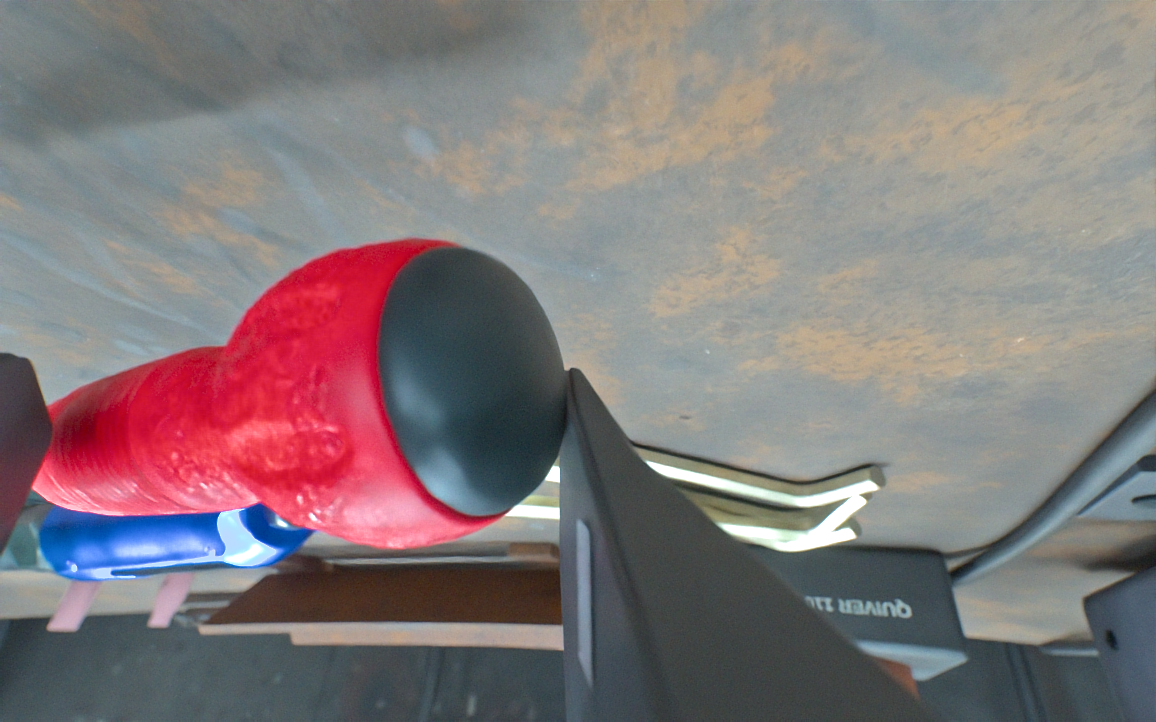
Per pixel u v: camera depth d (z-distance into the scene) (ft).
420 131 0.366
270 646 2.700
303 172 0.406
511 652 2.391
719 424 0.703
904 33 0.304
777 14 0.298
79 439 0.288
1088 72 0.321
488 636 1.543
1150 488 0.713
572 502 0.248
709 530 0.183
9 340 0.642
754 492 0.821
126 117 0.385
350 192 0.417
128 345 0.630
